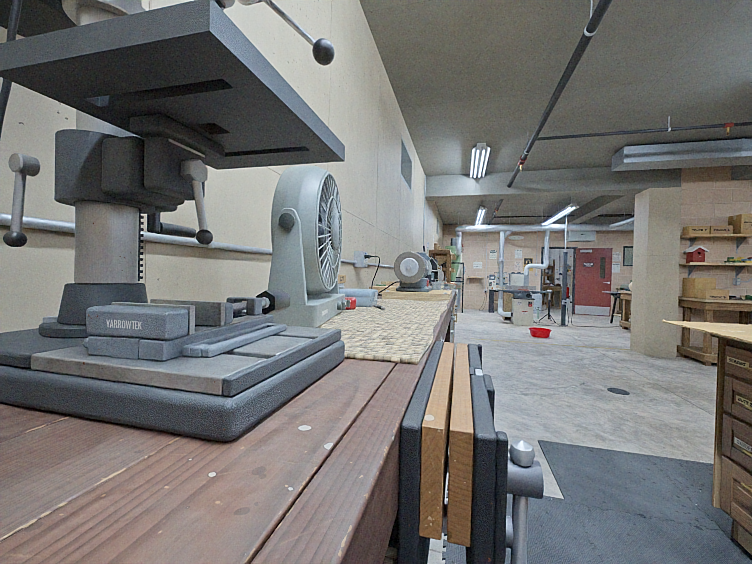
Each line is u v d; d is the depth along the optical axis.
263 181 1.093
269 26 1.103
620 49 2.361
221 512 0.163
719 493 1.386
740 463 1.268
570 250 10.829
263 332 0.361
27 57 0.252
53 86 0.281
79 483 0.182
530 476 0.388
